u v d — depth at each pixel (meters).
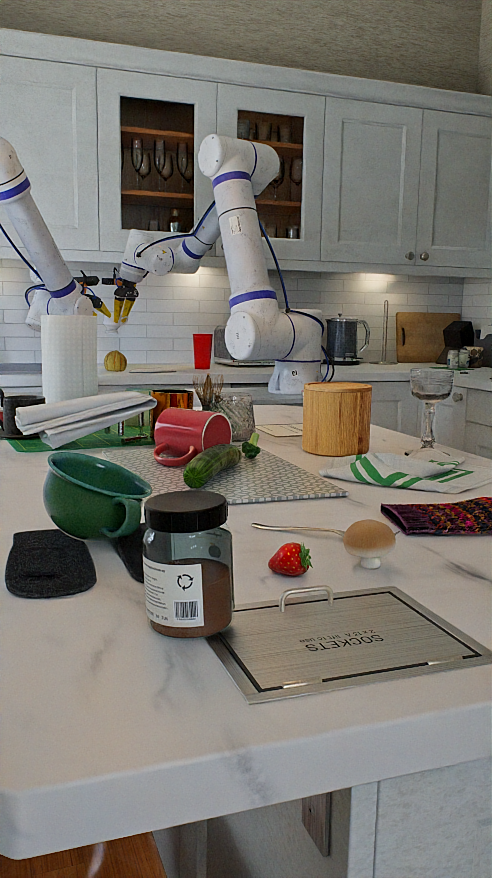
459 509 0.870
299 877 0.592
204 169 2.426
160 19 3.302
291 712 0.449
